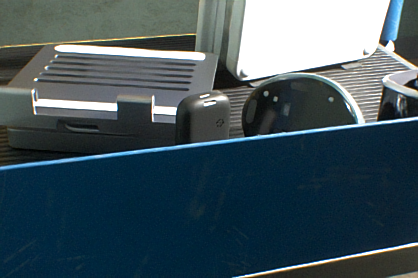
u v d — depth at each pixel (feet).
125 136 1.559
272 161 1.090
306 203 1.158
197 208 1.085
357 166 1.156
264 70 2.008
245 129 1.563
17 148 1.600
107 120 1.486
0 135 1.658
